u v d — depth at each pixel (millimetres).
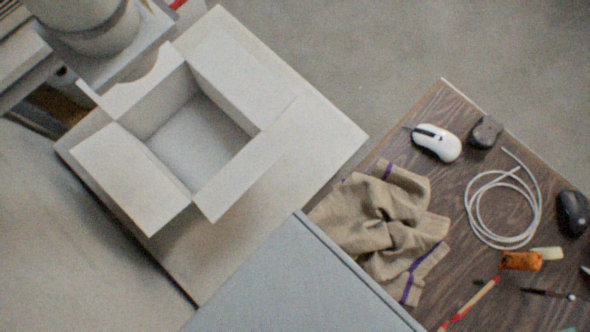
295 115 1210
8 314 474
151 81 998
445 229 764
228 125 1194
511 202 803
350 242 721
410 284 746
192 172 1156
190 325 184
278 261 192
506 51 1899
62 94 1499
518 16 1949
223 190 890
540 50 1902
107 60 513
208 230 1119
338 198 791
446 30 1925
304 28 1921
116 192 906
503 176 813
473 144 798
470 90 1845
